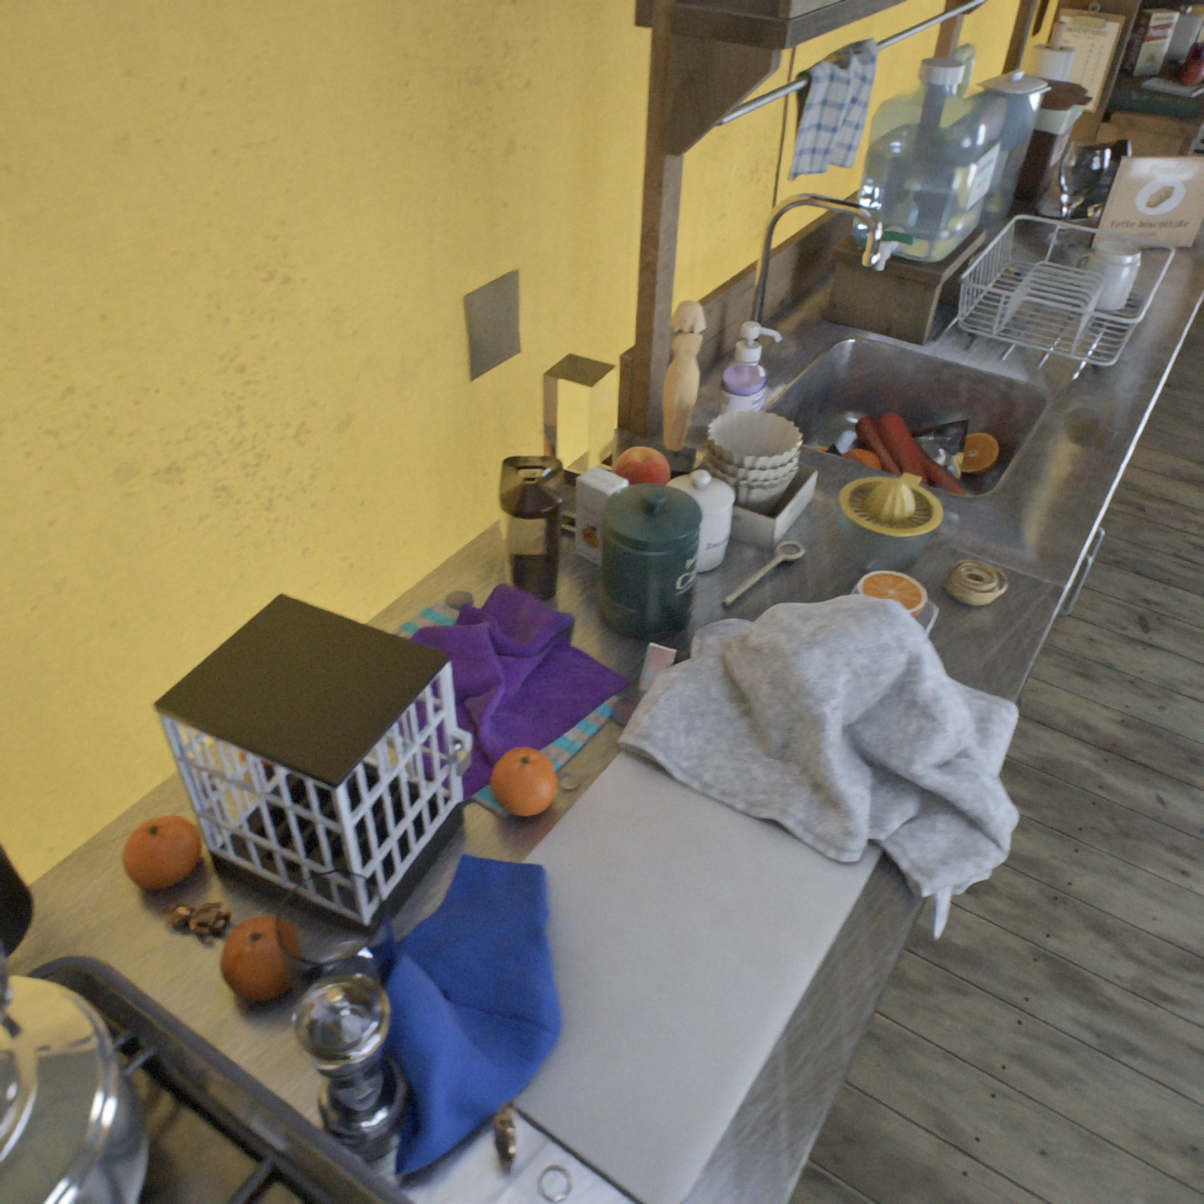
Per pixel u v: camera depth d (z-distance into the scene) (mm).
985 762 928
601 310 1387
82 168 707
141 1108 560
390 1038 666
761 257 1402
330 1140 600
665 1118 675
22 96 656
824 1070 712
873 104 1978
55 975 676
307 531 1043
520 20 1035
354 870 714
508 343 1223
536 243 1201
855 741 903
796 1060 717
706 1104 683
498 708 965
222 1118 601
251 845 769
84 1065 506
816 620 870
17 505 757
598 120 1214
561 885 812
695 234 1541
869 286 1604
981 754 932
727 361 1553
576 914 792
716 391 1478
